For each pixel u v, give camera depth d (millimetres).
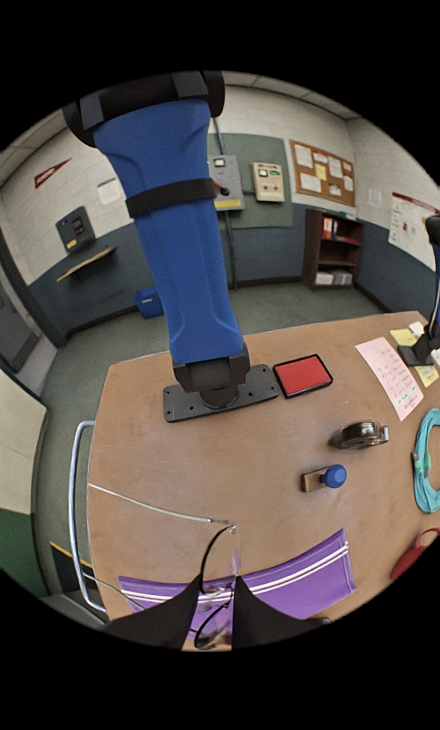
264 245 1599
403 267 759
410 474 86
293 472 185
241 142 617
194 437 251
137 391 328
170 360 368
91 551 110
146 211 62
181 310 111
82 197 859
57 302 1724
